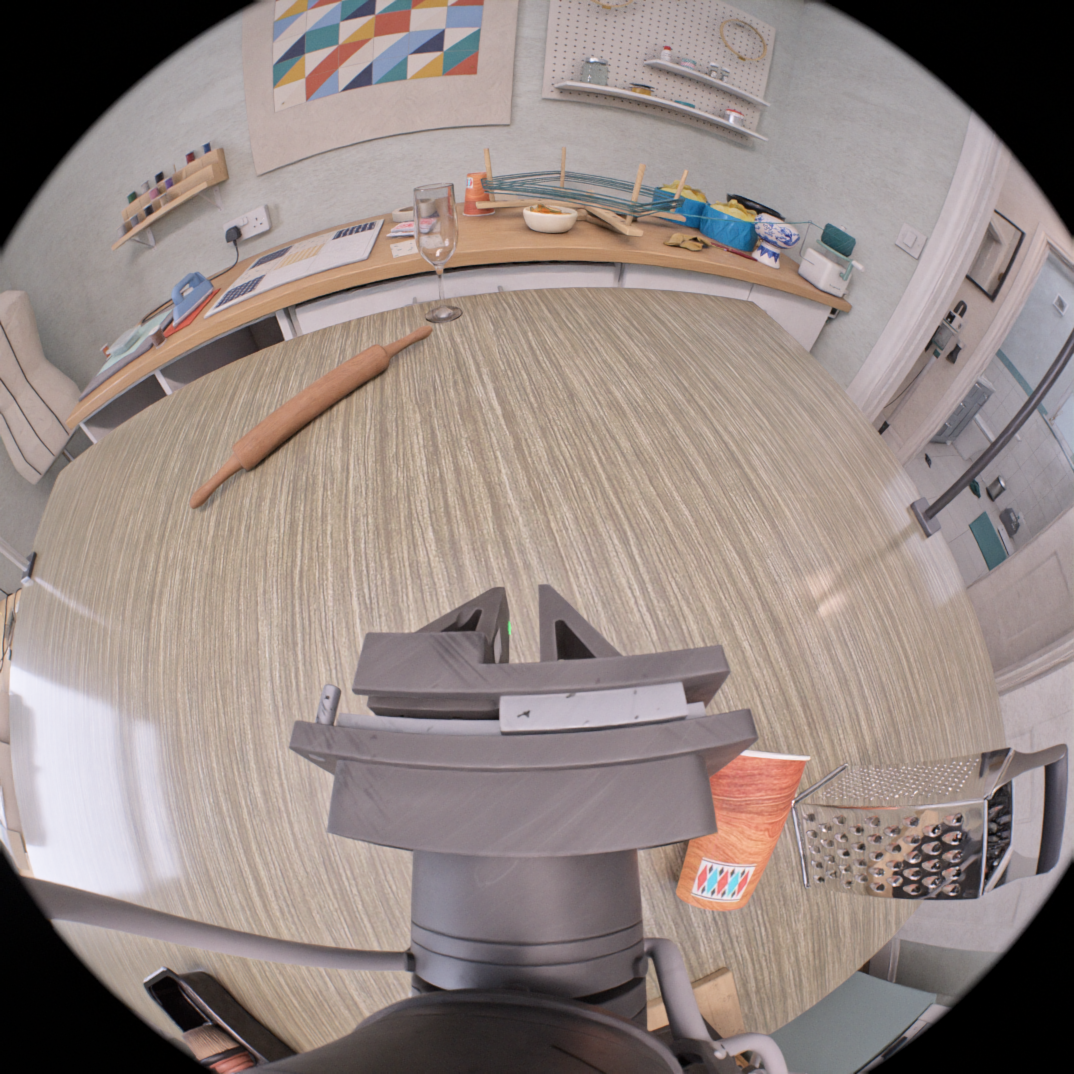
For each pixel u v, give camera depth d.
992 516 1.712
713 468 0.386
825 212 0.612
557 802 0.064
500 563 0.320
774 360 0.527
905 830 0.110
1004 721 0.326
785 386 0.490
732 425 0.425
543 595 0.132
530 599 0.307
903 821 0.114
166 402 0.430
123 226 0.264
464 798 0.065
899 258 0.468
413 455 0.371
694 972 0.151
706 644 0.295
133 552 0.293
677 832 0.057
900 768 0.164
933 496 1.650
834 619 0.309
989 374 1.512
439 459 0.369
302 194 0.597
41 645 0.194
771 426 0.434
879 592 0.326
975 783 0.078
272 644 0.270
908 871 0.091
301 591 0.295
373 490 0.348
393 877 0.194
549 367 0.450
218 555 0.304
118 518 0.314
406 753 0.069
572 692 0.080
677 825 0.058
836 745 0.248
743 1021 0.104
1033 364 0.882
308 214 0.664
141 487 0.340
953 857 0.078
